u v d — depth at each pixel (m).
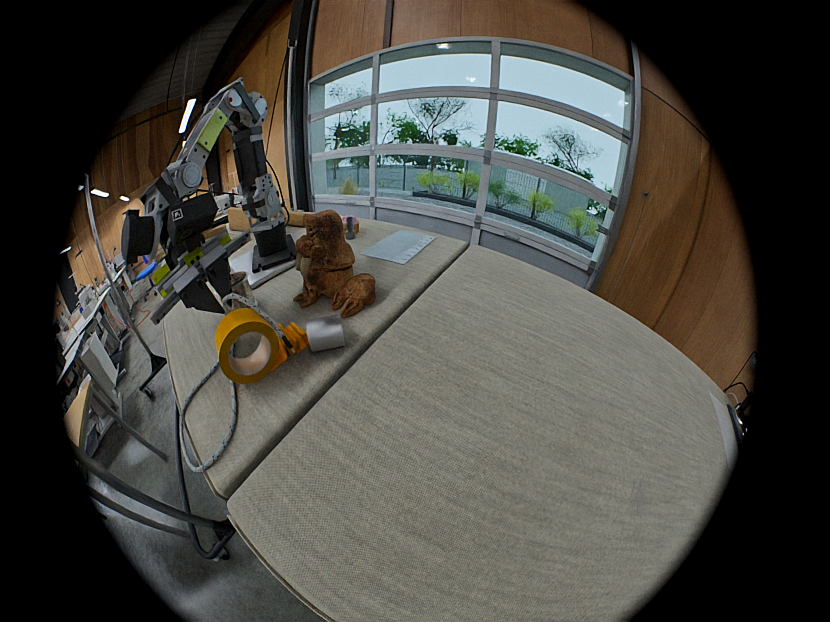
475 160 1.519
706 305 0.457
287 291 0.389
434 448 0.197
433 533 0.136
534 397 0.240
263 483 0.149
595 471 0.155
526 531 0.127
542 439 0.197
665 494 0.085
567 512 0.130
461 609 0.078
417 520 0.145
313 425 0.205
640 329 0.369
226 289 0.225
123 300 1.491
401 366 0.272
